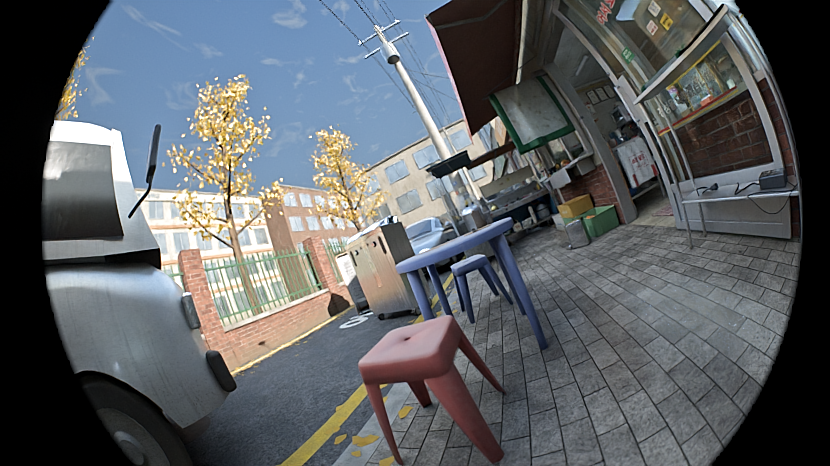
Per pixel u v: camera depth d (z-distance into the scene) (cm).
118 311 25.8
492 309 177.2
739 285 24.1
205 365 58.6
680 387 23.0
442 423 69.2
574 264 179.9
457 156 381.9
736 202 38.9
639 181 186.0
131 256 87.8
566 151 296.3
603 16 80.9
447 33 169.3
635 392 36.3
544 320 119.3
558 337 94.9
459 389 50.2
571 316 106.6
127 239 41.0
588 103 365.0
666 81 57.2
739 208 36.8
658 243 110.9
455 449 52.2
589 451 27.7
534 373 78.2
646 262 103.1
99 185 26.2
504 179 499.2
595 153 209.0
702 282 48.3
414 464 48.8
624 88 108.5
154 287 49.5
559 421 45.8
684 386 21.9
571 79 331.6
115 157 37.3
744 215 32.9
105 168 29.7
